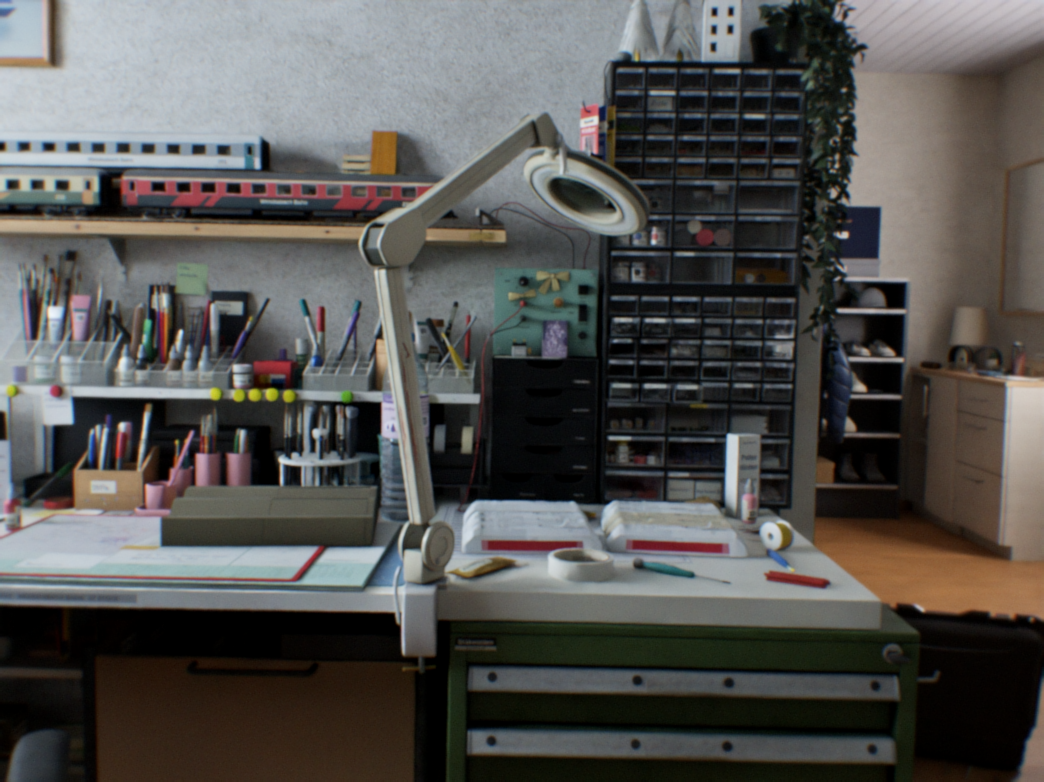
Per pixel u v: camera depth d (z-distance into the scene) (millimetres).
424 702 1544
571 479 2114
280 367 2002
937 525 5528
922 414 5857
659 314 1948
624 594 1359
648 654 1355
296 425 2135
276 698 1549
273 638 1730
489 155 1422
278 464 2004
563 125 2086
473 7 2071
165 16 2078
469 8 2072
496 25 2073
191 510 1641
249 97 2088
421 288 2112
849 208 5561
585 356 1991
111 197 1988
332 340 2122
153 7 2077
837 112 1887
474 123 2088
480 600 1361
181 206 1950
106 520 1765
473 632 1355
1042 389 4689
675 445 1987
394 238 1253
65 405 1952
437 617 1353
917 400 5851
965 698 2454
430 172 2095
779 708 1378
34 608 1548
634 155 1924
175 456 1994
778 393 1985
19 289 2121
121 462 1921
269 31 2079
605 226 1721
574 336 1978
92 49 2084
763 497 1975
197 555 1531
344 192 1941
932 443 5484
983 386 4936
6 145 2021
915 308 5882
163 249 2112
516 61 2078
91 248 2113
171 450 1992
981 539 5059
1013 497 4726
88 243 2113
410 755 1554
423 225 1298
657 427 2023
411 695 1547
